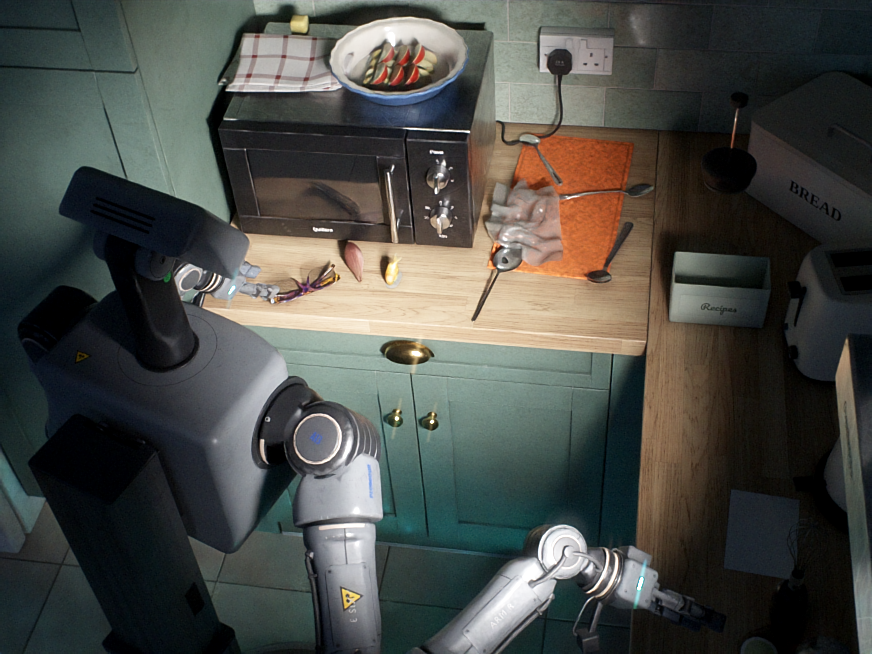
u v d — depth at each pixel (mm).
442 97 2169
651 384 2023
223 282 1945
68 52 1877
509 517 2640
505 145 2498
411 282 2228
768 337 2083
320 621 1407
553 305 2166
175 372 1463
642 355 2119
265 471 1520
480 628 1428
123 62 1874
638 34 2345
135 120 1958
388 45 2237
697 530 1817
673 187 2375
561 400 2307
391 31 2273
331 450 1426
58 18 1842
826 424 1944
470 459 2506
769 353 2057
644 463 1910
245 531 1534
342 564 1412
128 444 1462
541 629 2728
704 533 1813
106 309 1547
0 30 1867
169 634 1603
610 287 2190
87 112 1972
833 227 2189
